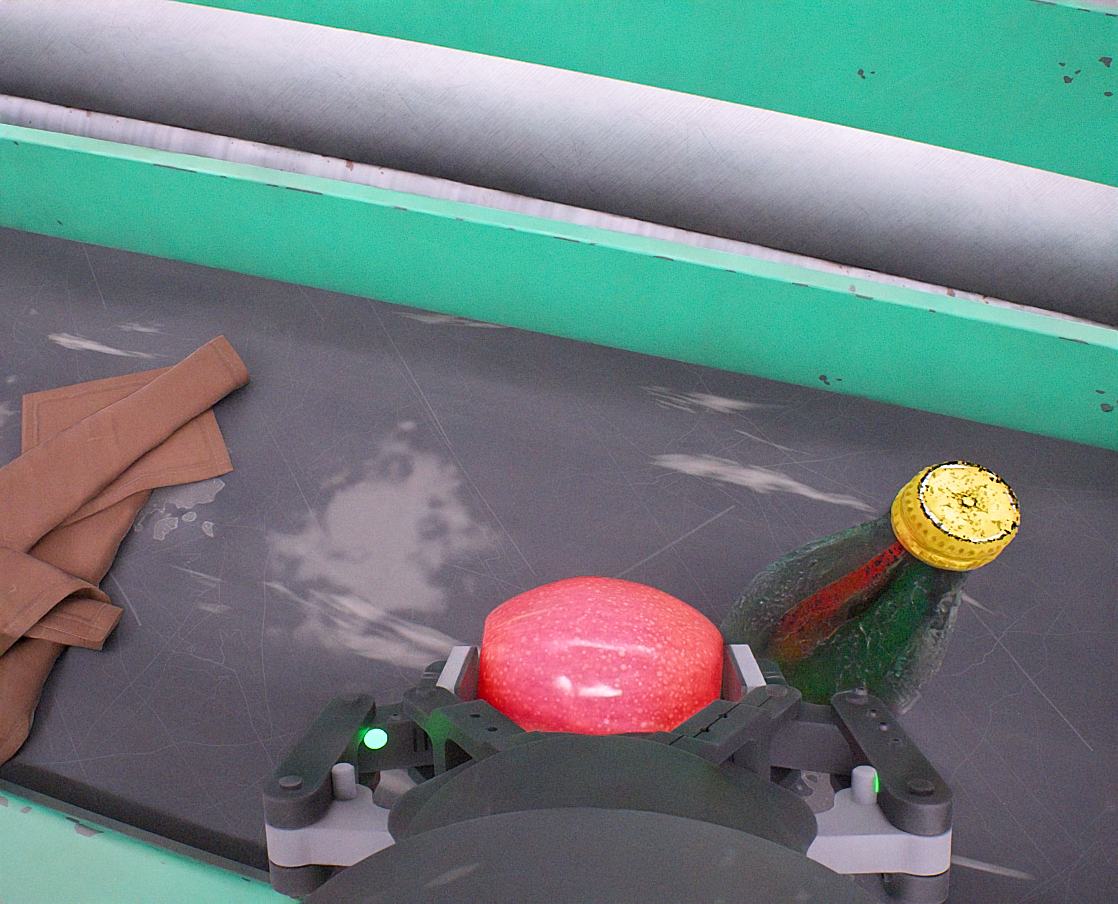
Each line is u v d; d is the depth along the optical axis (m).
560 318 0.491
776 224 0.692
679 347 0.483
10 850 0.287
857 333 0.436
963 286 0.676
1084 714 0.369
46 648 0.389
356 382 0.482
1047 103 0.605
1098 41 0.557
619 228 0.713
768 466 0.447
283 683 0.387
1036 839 0.341
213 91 0.749
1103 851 0.336
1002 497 0.226
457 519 0.433
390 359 0.491
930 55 0.602
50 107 0.779
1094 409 0.432
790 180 0.683
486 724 0.212
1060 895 0.328
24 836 0.290
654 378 0.480
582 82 0.698
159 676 0.390
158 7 0.746
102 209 0.522
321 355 0.493
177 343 0.500
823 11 0.598
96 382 0.483
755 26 0.622
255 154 0.753
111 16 0.754
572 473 0.447
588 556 0.420
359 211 0.462
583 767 0.148
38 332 0.507
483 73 0.709
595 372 0.483
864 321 0.427
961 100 0.623
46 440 0.452
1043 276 0.664
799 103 0.665
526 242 0.447
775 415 0.464
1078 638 0.390
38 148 0.489
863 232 0.681
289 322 0.507
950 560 0.226
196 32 0.743
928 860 0.173
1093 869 0.333
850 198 0.678
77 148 0.482
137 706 0.382
